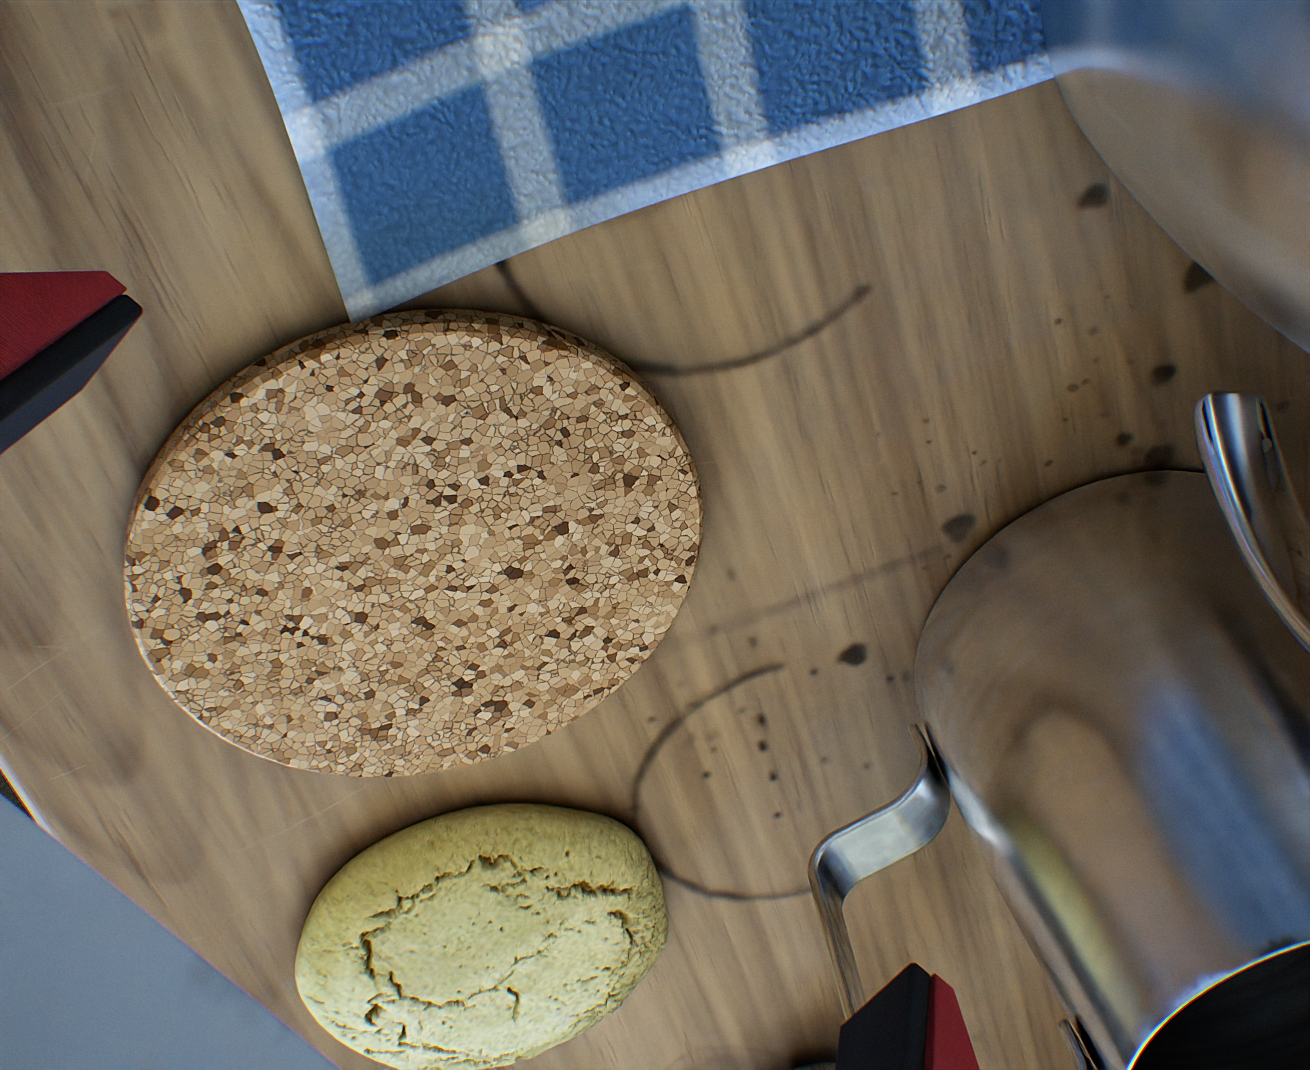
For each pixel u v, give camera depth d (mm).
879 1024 174
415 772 430
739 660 442
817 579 434
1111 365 418
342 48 341
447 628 410
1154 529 419
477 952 455
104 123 342
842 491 422
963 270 397
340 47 341
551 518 400
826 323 397
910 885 496
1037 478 431
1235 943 360
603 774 453
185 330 367
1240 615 402
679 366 395
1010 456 426
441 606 406
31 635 398
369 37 341
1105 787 389
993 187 387
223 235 358
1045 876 397
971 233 392
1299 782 374
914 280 396
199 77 341
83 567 392
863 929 502
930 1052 168
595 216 369
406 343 370
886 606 442
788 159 371
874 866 450
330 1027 467
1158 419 429
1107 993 379
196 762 425
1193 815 376
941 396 413
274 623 400
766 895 487
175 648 398
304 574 395
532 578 407
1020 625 418
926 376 409
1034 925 404
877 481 422
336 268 364
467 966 457
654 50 354
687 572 415
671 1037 509
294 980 468
